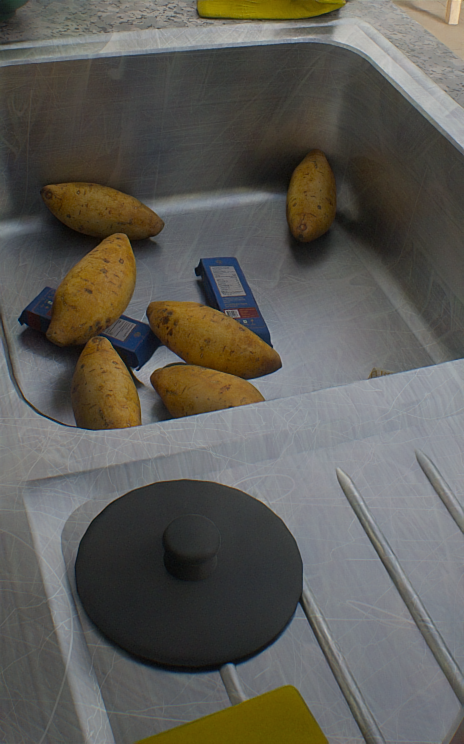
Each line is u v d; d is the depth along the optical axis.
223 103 0.910
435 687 0.368
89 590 0.391
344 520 0.442
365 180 0.910
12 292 0.817
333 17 0.962
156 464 0.456
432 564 0.423
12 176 0.870
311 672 0.371
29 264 0.853
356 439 0.488
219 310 0.789
